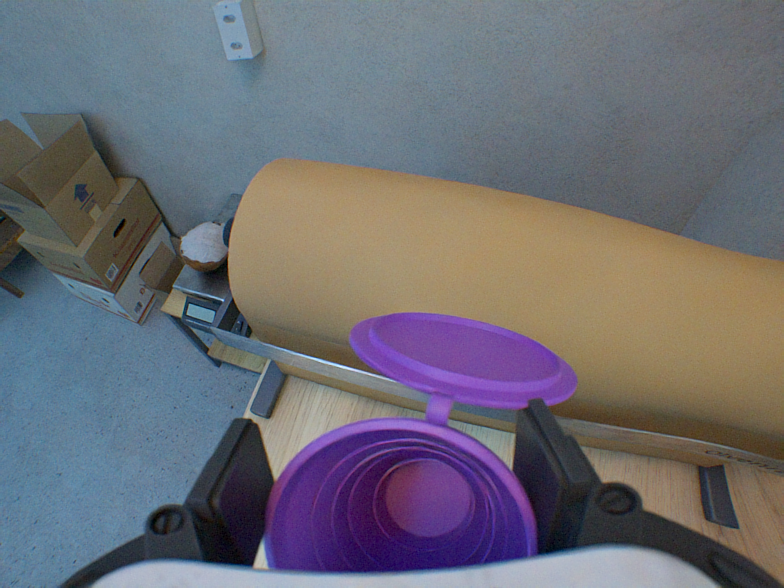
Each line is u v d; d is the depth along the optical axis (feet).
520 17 2.016
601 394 0.851
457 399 0.356
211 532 0.255
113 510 3.741
